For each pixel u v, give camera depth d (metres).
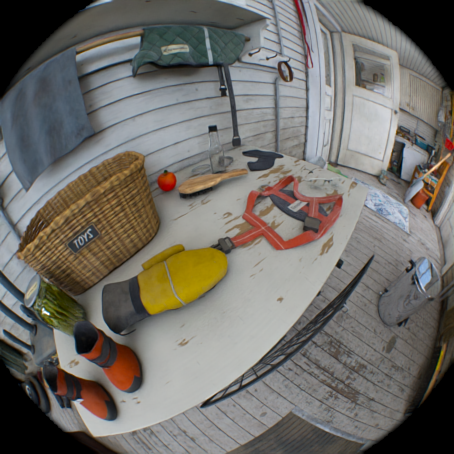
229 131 0.676
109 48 0.171
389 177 1.713
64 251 0.188
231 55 0.345
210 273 0.229
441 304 0.351
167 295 0.202
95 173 0.345
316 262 0.264
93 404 0.067
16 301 0.211
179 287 0.210
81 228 0.203
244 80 0.554
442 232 0.724
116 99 0.317
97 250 0.244
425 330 0.333
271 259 0.283
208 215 0.388
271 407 0.408
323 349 0.577
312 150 1.264
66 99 0.155
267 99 0.701
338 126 1.630
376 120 1.222
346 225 0.316
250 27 0.282
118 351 0.139
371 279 0.778
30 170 0.164
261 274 0.264
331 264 0.256
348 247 0.996
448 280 0.370
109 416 0.068
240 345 0.186
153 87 0.370
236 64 0.479
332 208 0.358
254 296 0.238
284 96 0.765
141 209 0.294
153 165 0.535
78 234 0.200
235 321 0.212
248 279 0.260
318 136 1.222
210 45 0.282
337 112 1.510
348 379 0.406
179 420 0.362
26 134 0.113
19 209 0.210
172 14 0.155
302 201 0.386
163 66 0.288
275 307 0.220
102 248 0.251
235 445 0.245
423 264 0.385
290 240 0.299
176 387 0.141
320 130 1.194
